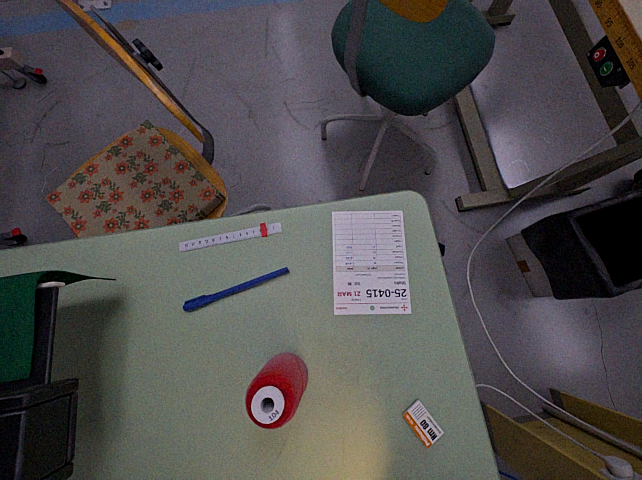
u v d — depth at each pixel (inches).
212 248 15.81
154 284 15.31
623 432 31.22
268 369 10.80
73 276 12.22
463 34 30.76
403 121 53.33
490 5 56.36
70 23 60.05
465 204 46.66
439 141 52.18
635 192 35.42
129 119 53.80
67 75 56.55
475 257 46.55
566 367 42.18
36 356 9.86
